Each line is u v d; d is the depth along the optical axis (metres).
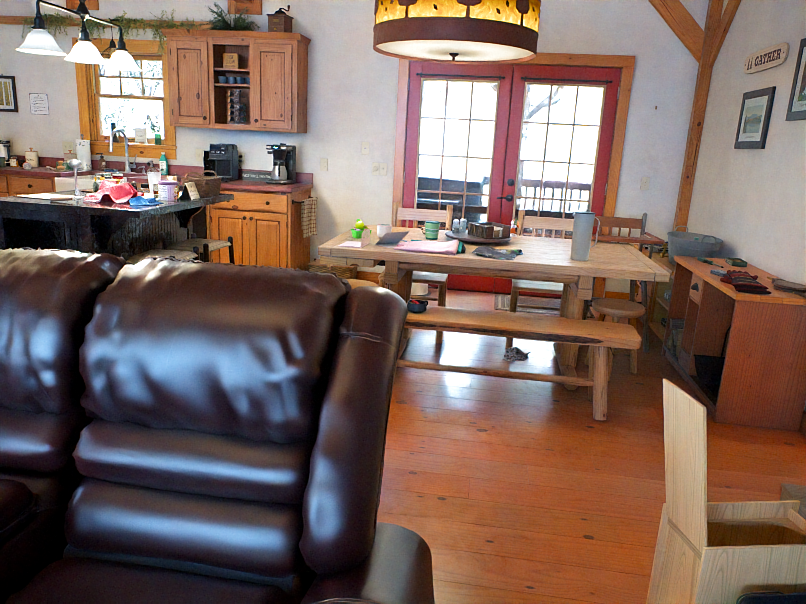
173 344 1.323
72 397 1.406
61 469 1.402
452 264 3.359
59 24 5.867
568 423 3.174
